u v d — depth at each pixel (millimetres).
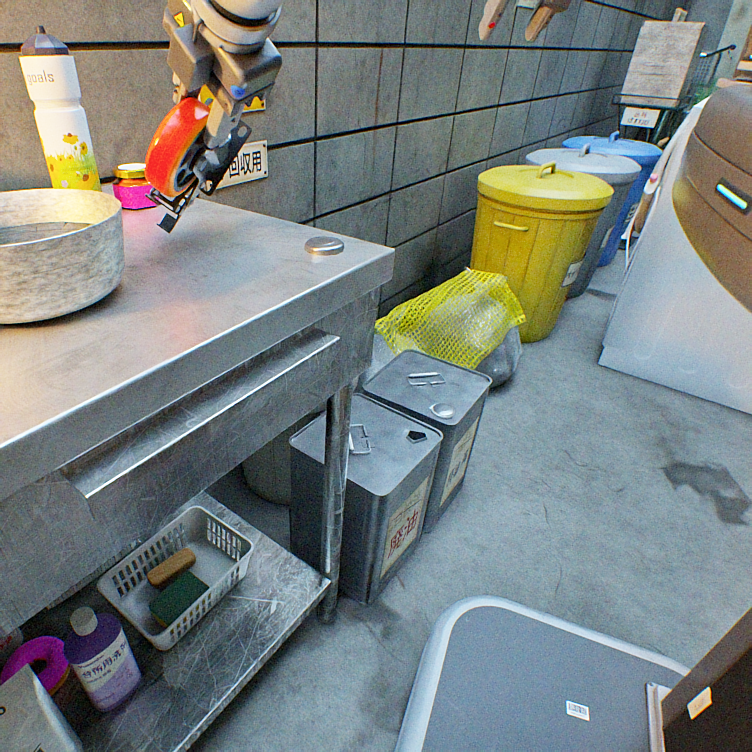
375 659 1002
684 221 303
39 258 392
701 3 4228
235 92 411
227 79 407
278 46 1071
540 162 2142
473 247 2033
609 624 1062
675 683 723
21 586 374
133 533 449
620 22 2862
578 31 2389
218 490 1375
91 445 363
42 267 398
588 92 2882
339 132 1319
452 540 1243
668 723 645
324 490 838
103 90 818
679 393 1768
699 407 1700
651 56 2732
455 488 1328
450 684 724
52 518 373
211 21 365
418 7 1370
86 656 670
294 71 1118
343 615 1080
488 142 2065
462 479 1361
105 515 414
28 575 375
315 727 901
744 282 218
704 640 1031
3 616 371
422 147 1672
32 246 383
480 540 1243
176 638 839
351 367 652
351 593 1108
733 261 228
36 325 439
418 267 1999
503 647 769
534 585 1139
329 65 1194
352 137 1367
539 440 1553
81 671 681
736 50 4227
